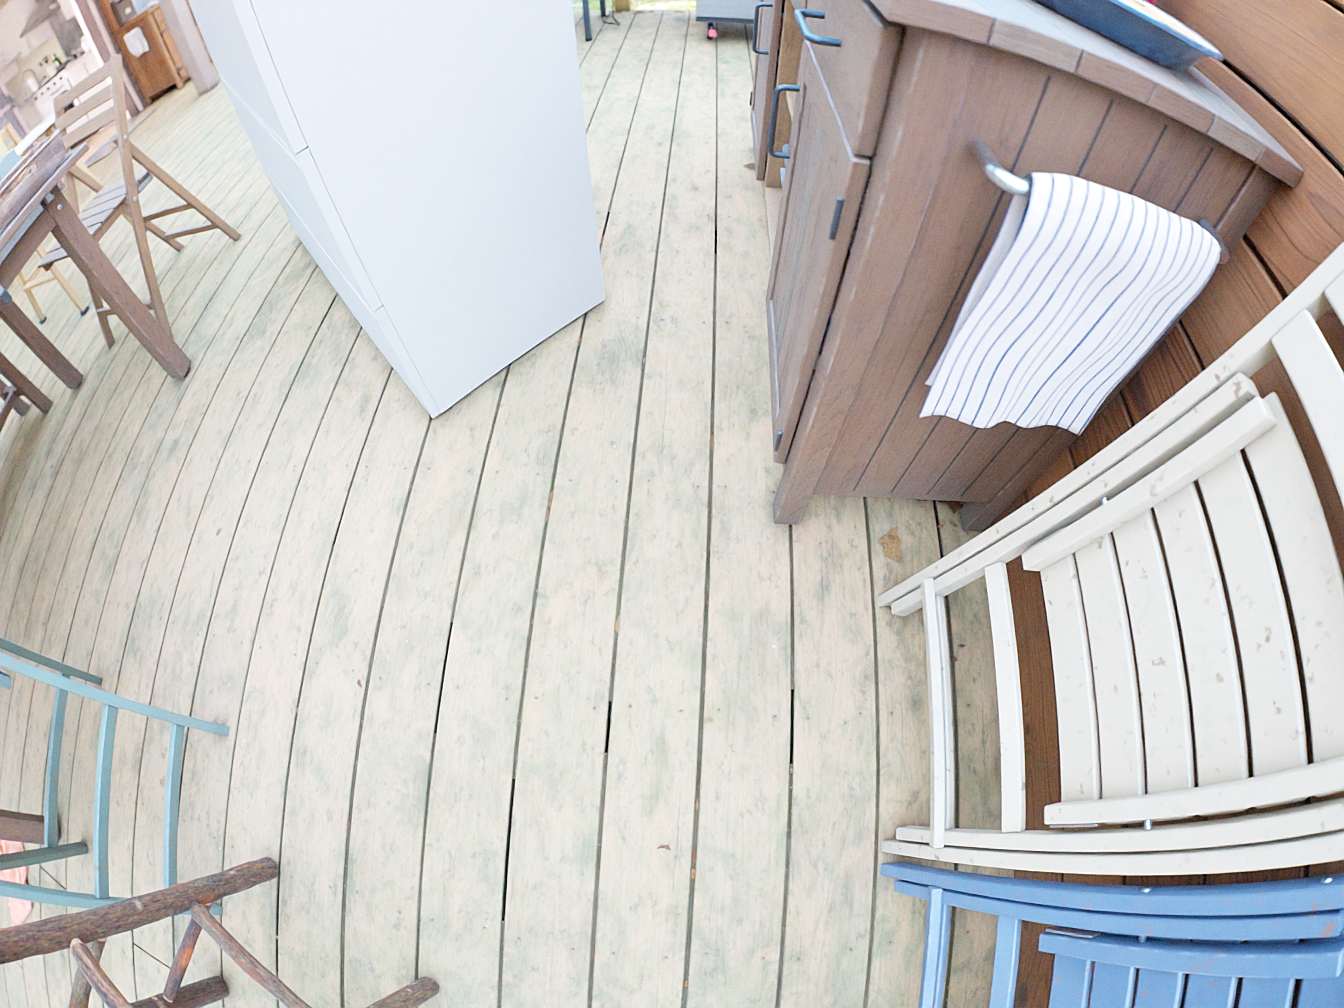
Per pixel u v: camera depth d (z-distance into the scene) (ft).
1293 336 0.874
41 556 3.139
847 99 1.444
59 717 2.140
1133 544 1.550
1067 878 1.820
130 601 3.020
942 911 1.927
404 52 1.844
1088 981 1.106
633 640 3.046
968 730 2.762
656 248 4.516
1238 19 0.806
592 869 2.469
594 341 4.020
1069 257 1.195
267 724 2.723
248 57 1.463
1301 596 0.863
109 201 3.261
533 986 2.137
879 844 2.502
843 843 2.514
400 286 2.780
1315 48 0.549
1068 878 1.813
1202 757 1.069
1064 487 1.835
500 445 3.618
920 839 2.217
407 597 3.141
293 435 3.687
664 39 7.094
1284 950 0.488
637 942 2.281
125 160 3.016
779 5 2.919
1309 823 0.598
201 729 2.481
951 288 1.695
